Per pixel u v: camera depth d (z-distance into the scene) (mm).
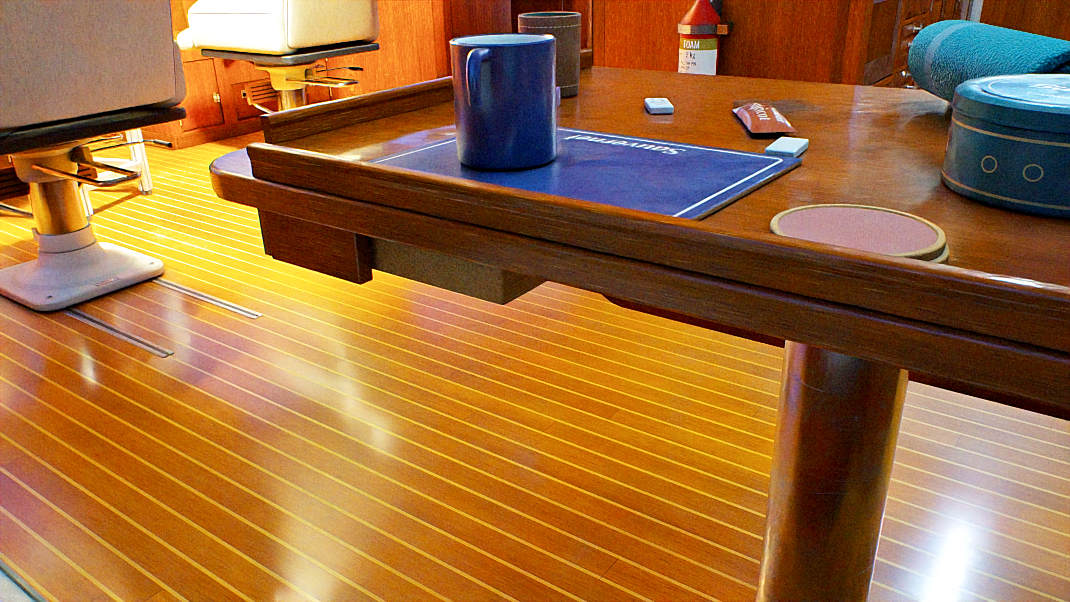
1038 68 617
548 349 1954
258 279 2414
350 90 4773
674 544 1316
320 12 3270
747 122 752
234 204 3128
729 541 1320
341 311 2188
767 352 1913
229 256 2600
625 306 1286
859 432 658
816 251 396
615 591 1225
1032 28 4195
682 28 2282
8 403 1783
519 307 2183
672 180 590
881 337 389
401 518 1393
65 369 1922
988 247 464
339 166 579
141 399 1785
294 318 2154
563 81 924
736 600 1202
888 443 672
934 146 684
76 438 1648
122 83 2067
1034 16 4173
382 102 850
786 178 606
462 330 2062
